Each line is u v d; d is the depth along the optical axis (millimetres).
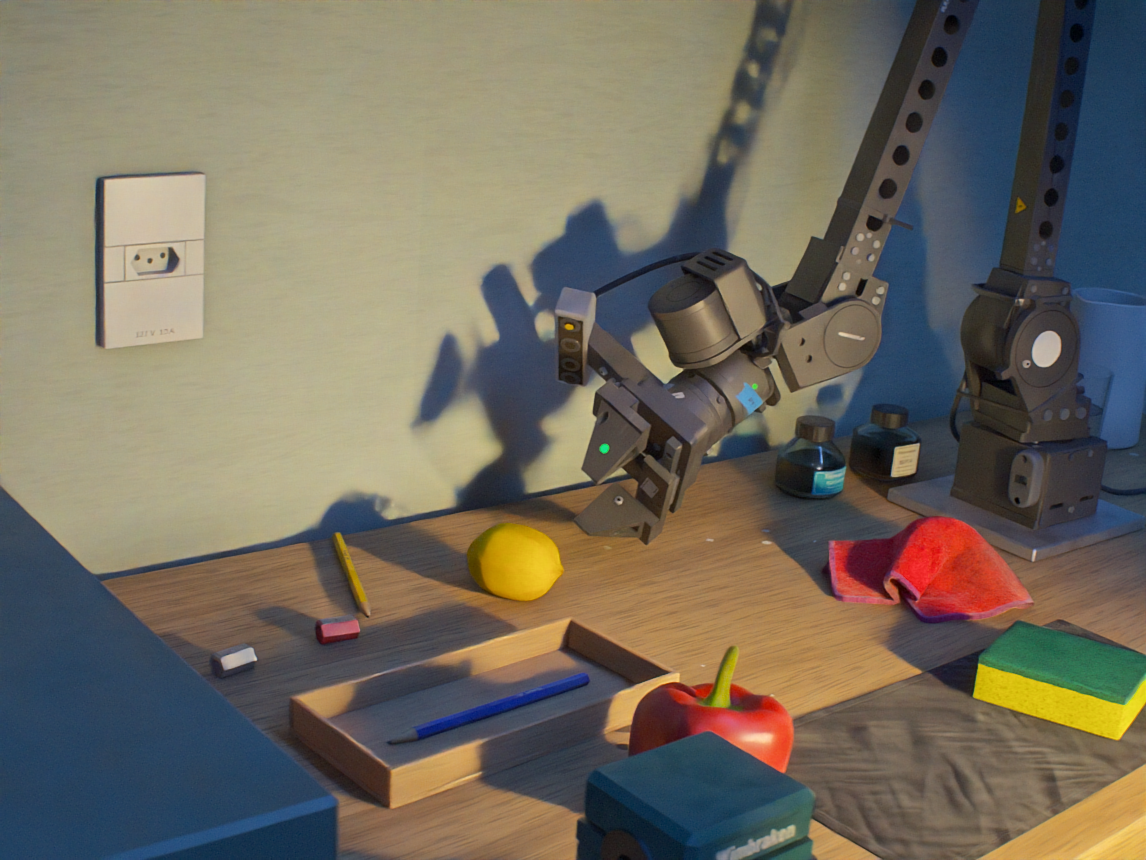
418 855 740
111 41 952
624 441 1037
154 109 985
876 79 1417
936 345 1584
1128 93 1700
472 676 929
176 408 1057
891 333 1531
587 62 1200
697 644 1005
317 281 1102
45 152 945
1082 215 1700
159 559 1080
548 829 773
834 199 1424
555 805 796
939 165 1510
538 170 1200
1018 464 1218
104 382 1017
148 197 990
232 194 1040
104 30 947
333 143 1079
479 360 1214
